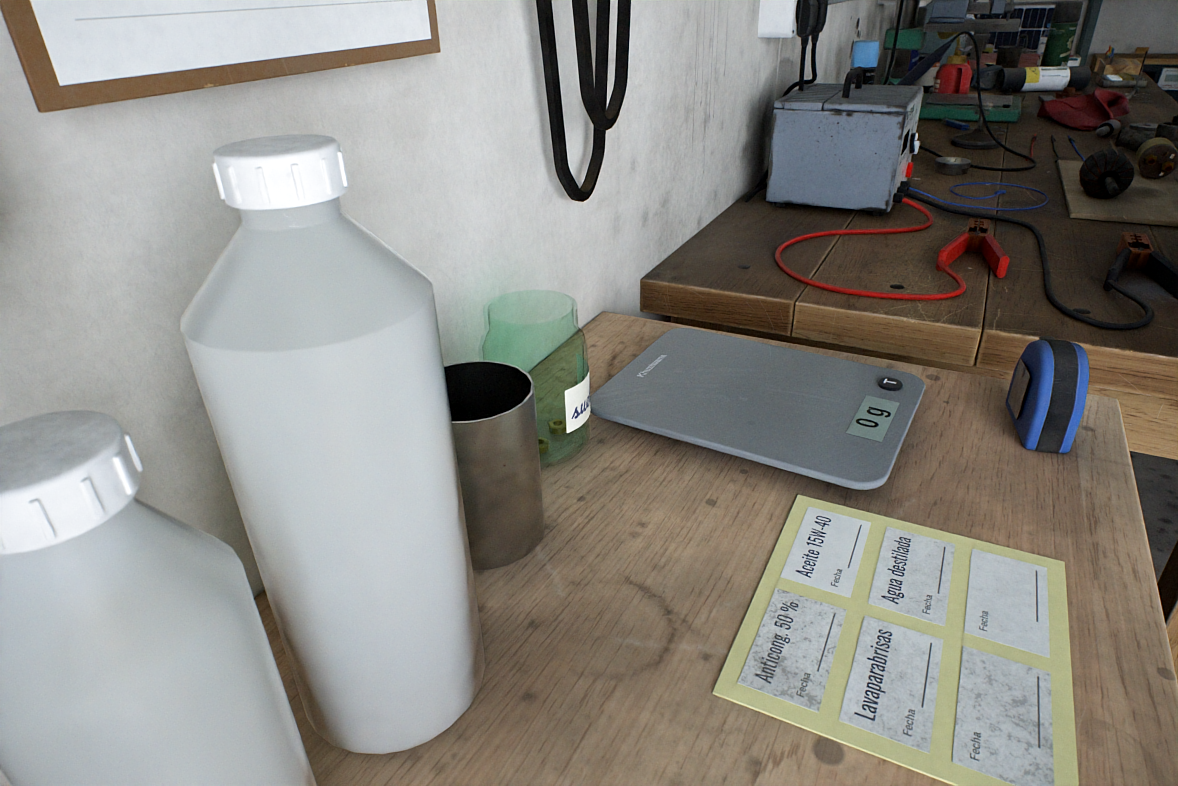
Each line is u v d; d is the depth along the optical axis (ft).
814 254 2.928
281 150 0.755
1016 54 7.353
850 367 1.961
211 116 1.116
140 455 1.124
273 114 1.212
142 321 1.085
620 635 1.263
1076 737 1.071
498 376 1.460
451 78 1.586
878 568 1.377
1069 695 1.128
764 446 1.646
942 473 1.638
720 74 3.097
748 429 1.710
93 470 0.566
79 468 0.557
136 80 0.928
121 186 1.019
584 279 2.348
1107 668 1.173
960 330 2.308
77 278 0.992
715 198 3.372
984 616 1.268
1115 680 1.153
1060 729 1.078
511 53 1.760
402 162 1.504
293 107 1.244
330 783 1.044
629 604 1.324
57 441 0.589
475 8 1.610
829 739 1.080
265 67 1.086
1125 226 3.115
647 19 2.376
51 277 0.964
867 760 1.049
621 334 2.327
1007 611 1.276
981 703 1.119
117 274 1.039
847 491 1.592
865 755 1.056
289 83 1.227
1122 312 2.356
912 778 1.024
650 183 2.666
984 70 6.490
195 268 1.143
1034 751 1.048
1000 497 1.558
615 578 1.383
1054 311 2.379
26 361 0.957
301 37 1.129
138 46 0.920
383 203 1.479
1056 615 1.267
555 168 1.925
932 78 6.834
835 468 1.566
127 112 1.007
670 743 1.082
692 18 2.706
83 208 0.981
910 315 2.386
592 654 1.229
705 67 2.925
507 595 1.353
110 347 1.050
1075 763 1.032
